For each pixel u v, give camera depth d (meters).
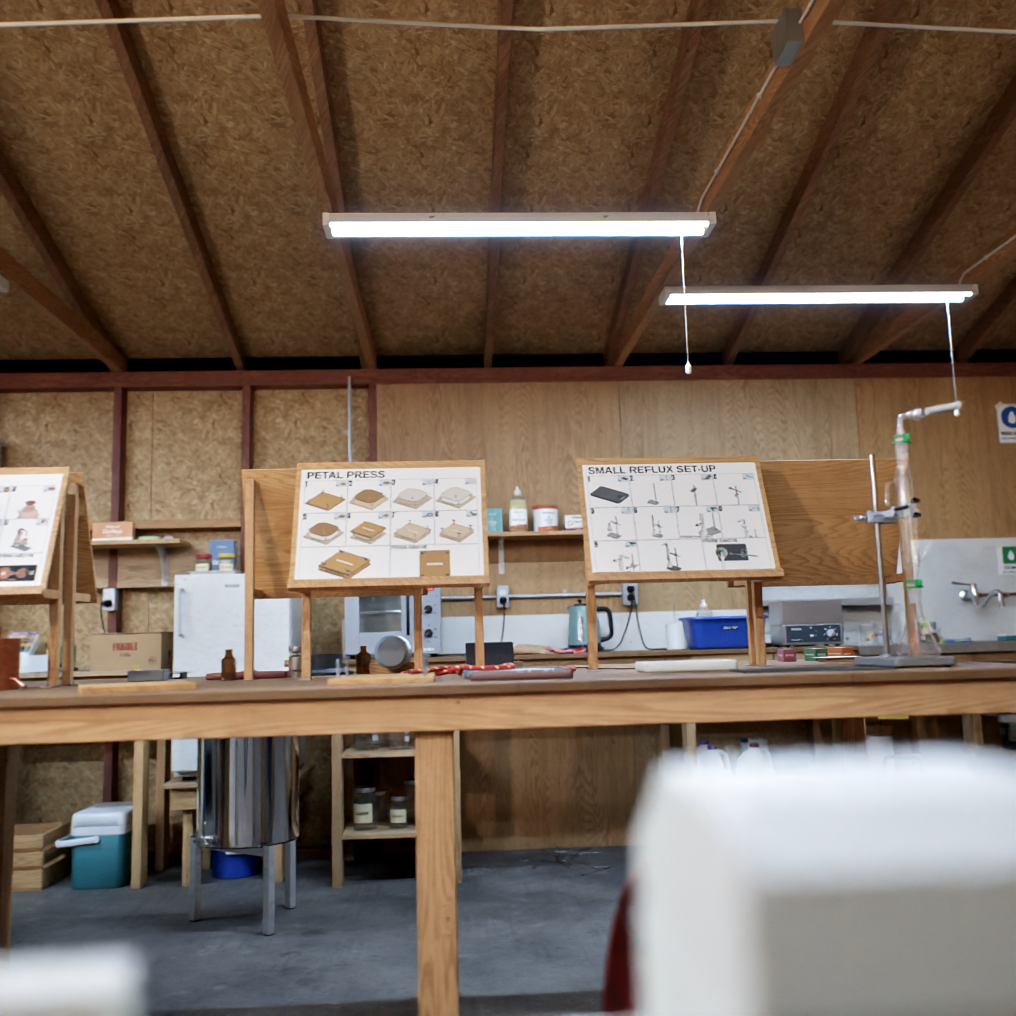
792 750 4.755
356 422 4.946
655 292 3.973
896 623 4.854
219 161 3.744
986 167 3.943
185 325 4.700
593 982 2.804
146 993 2.813
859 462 2.512
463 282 4.484
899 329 4.532
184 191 3.843
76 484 2.391
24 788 4.627
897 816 0.317
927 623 4.325
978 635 4.868
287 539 2.471
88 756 4.662
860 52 3.352
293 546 2.253
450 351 4.997
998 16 3.290
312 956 3.109
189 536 4.825
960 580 4.900
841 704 1.851
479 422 4.889
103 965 0.352
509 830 4.634
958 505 4.964
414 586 2.210
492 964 2.985
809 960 0.297
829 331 4.972
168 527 4.737
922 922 0.300
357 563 2.237
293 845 3.721
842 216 4.177
